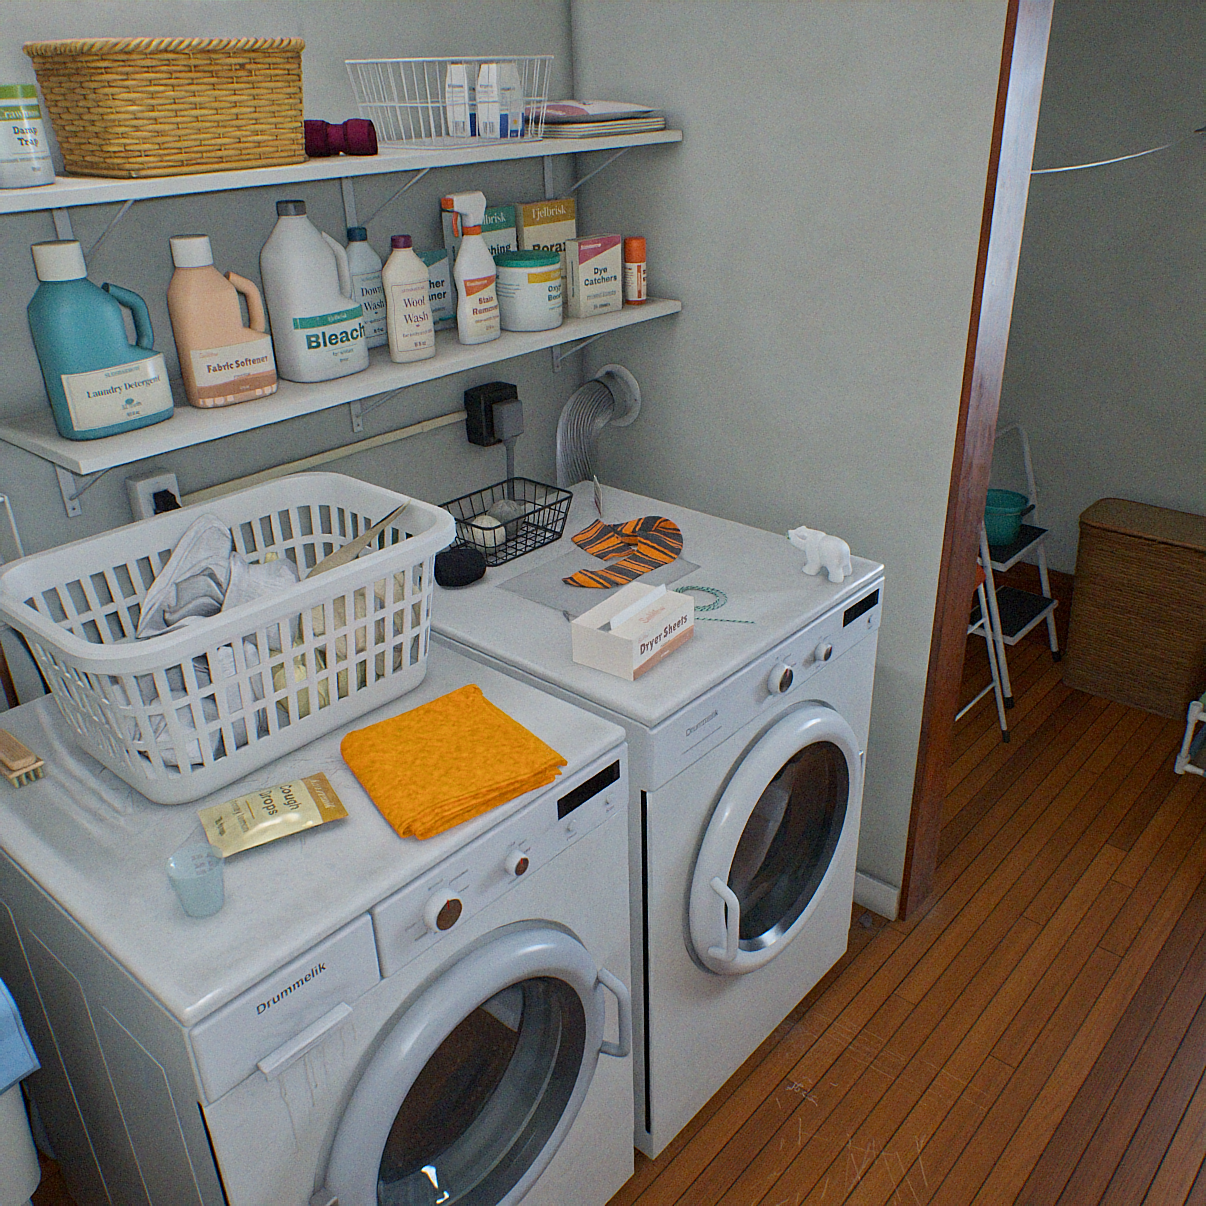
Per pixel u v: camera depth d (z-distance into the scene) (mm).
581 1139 1789
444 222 2162
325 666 1652
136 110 1445
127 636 1592
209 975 1144
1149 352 3238
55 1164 2058
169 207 1783
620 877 1654
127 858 1318
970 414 2042
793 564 2035
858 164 2005
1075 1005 2344
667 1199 1966
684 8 2126
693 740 1677
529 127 1972
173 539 1621
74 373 1521
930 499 2147
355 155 1770
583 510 2304
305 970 1203
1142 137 3055
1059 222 3277
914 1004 2357
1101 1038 2264
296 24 1859
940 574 2190
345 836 1346
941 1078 2185
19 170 1393
